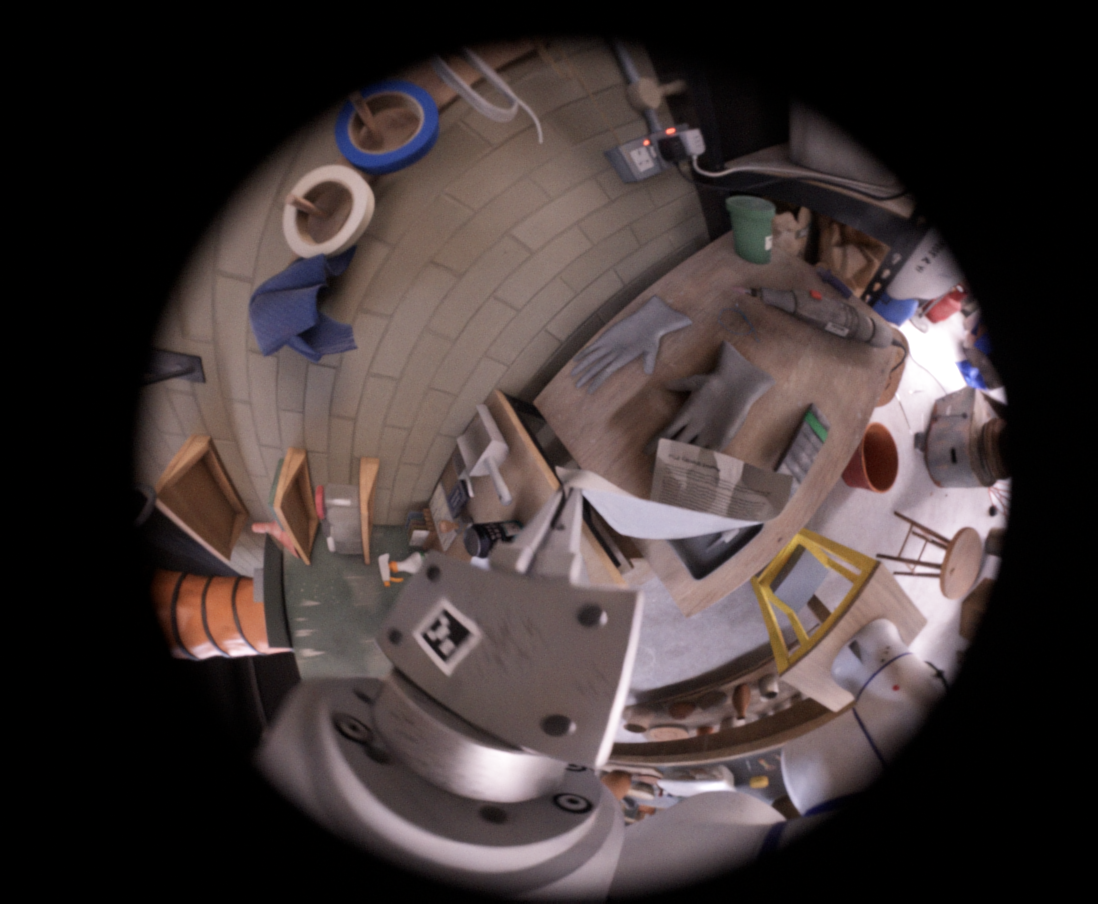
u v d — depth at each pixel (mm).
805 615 446
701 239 272
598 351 378
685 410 289
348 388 232
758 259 159
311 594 181
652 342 318
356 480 381
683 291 294
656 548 312
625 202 170
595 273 337
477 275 241
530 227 193
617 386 369
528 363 476
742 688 388
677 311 306
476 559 467
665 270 372
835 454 141
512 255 235
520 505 398
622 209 187
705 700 484
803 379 175
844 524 410
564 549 77
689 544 281
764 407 228
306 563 206
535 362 485
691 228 237
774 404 216
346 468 335
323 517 226
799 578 439
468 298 272
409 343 271
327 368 168
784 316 174
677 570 288
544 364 503
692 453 277
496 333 369
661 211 191
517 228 186
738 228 119
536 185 110
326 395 197
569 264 297
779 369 204
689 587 272
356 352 200
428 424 441
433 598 51
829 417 146
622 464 356
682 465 286
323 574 254
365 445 347
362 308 150
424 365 328
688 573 253
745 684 406
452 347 338
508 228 180
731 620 756
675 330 311
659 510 151
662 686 848
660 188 127
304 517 239
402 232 91
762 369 224
